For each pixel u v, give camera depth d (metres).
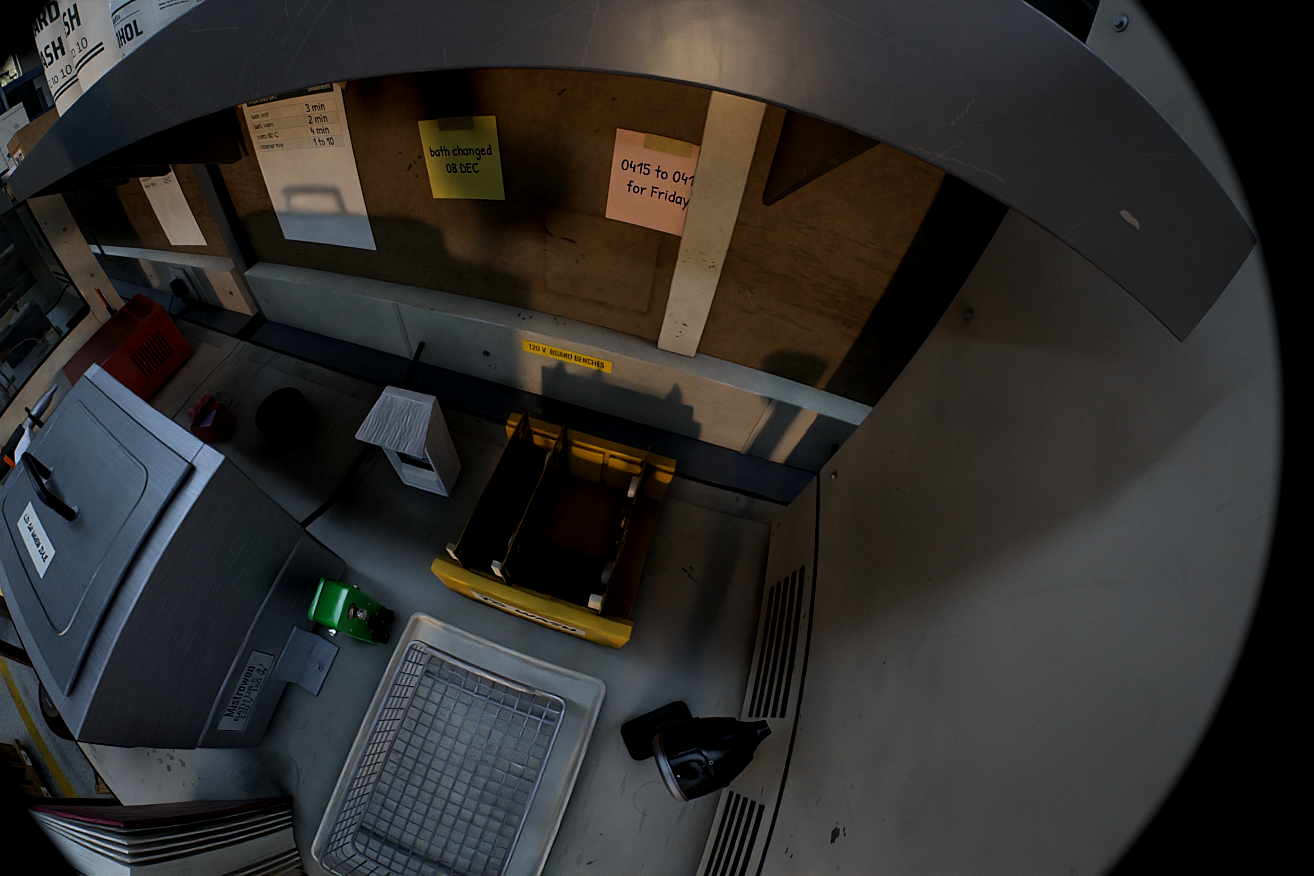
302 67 0.061
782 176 0.223
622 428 0.540
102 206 0.560
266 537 0.271
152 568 0.166
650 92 0.274
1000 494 0.134
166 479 0.196
